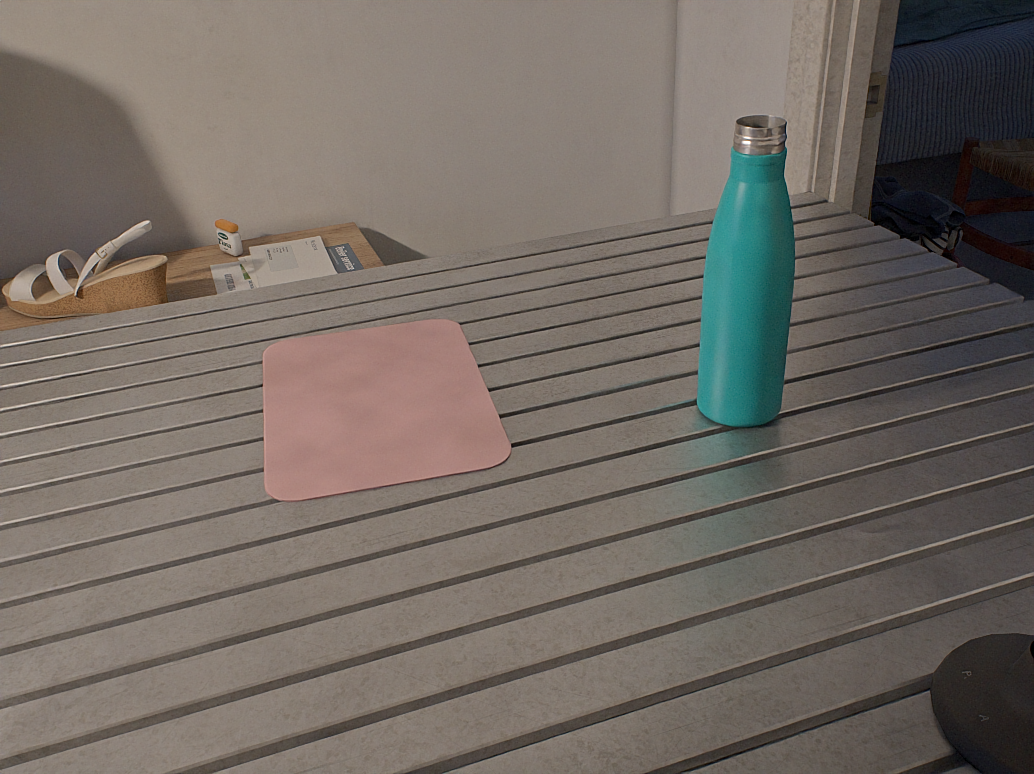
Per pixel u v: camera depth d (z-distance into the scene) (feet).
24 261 4.874
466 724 1.864
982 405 2.764
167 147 4.868
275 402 2.947
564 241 3.991
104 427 2.876
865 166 4.718
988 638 1.931
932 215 6.057
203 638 2.098
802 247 3.819
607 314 3.391
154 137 4.826
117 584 2.265
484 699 1.915
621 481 2.523
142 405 2.979
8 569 2.332
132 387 3.104
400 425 2.800
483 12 5.118
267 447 2.731
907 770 1.745
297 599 2.190
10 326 4.330
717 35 5.171
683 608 2.109
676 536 2.321
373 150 5.239
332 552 2.327
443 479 2.567
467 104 5.308
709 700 1.889
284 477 2.599
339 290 3.663
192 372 3.152
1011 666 1.816
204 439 2.793
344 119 5.111
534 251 3.912
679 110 5.706
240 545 2.381
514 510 2.437
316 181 5.205
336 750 1.827
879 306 3.368
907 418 2.735
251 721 1.896
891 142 10.720
